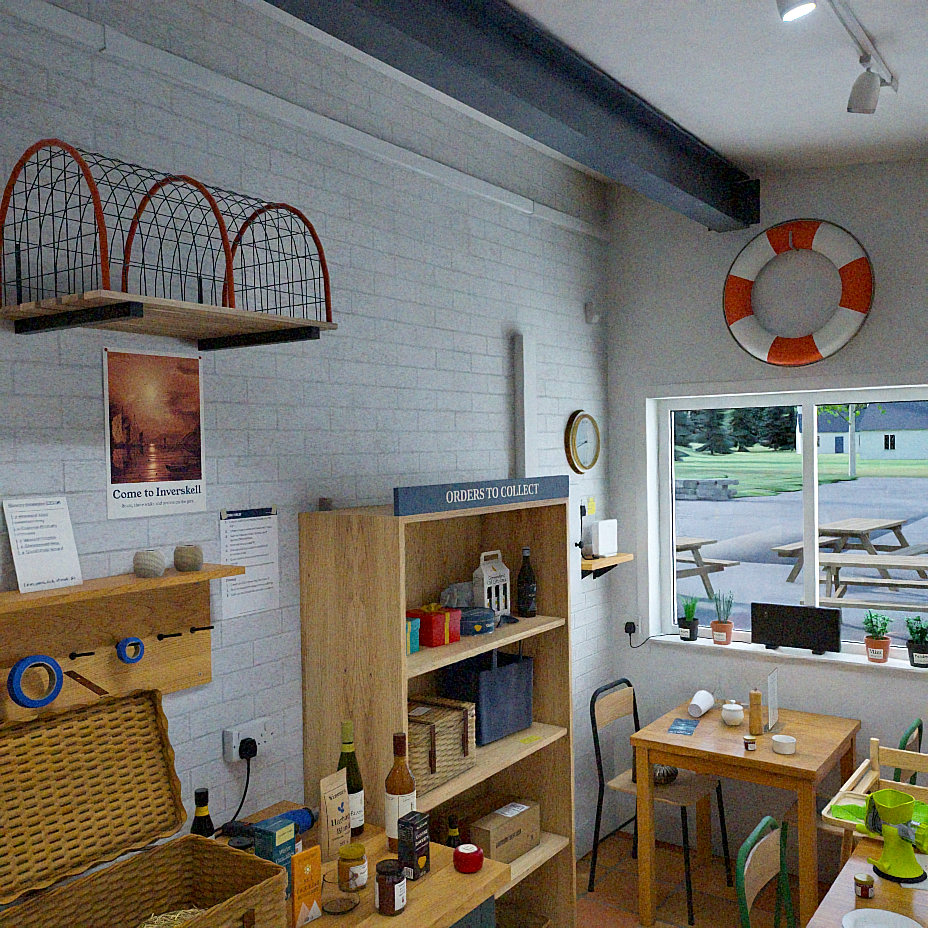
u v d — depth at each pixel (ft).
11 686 6.528
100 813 6.255
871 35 8.327
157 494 7.794
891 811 8.016
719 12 8.040
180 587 7.913
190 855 6.548
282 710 8.968
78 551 7.213
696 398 14.371
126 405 7.553
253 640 8.666
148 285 7.737
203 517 8.193
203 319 6.901
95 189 5.924
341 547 8.809
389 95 10.313
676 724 12.396
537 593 11.233
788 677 13.279
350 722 8.128
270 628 8.840
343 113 9.697
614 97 10.110
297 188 9.147
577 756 13.882
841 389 12.880
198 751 8.151
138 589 7.035
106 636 7.338
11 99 6.802
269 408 8.834
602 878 13.284
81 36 7.167
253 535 8.655
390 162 10.323
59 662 7.016
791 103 10.276
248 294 8.625
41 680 6.900
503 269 12.229
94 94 7.346
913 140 11.357
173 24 7.962
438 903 6.888
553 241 13.322
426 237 10.859
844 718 12.570
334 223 9.579
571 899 11.096
